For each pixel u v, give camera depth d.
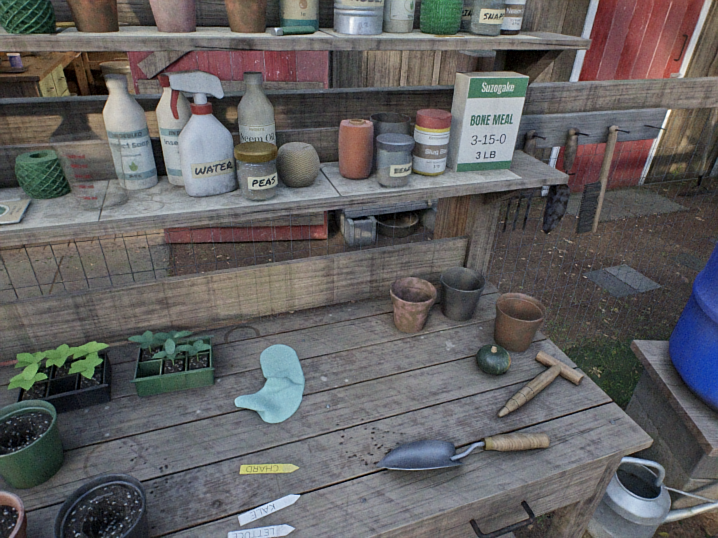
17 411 0.779
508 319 1.037
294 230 3.221
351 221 3.153
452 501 0.765
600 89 1.291
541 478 0.809
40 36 0.619
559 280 2.977
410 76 3.179
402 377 1.001
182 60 2.585
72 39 0.631
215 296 1.085
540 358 1.045
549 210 1.409
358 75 3.058
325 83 2.747
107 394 0.902
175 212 0.774
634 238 3.525
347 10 0.774
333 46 0.747
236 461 0.812
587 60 3.567
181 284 1.040
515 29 0.888
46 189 0.788
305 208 0.831
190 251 3.095
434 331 1.139
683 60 3.882
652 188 4.441
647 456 1.802
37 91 3.527
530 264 3.134
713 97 1.449
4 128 0.877
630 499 1.457
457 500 0.767
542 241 3.425
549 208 1.405
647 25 3.588
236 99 0.988
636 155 4.249
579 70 3.586
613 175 4.280
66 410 0.885
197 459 0.813
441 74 3.247
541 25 3.312
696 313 1.529
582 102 1.292
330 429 0.878
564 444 0.870
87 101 0.900
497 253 3.245
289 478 0.789
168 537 0.699
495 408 0.937
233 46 0.700
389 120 1.008
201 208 0.791
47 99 0.888
